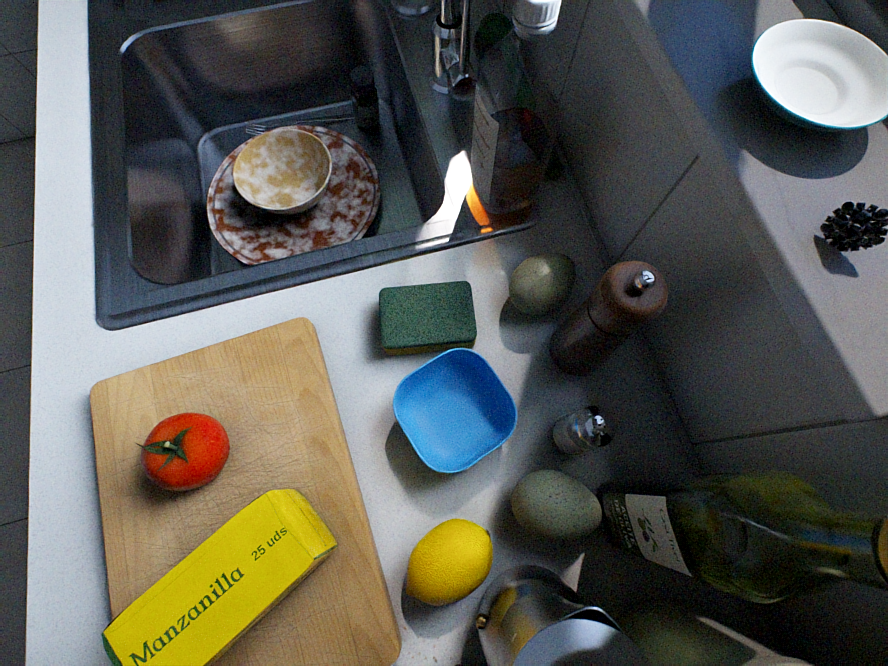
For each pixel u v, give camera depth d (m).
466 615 0.392
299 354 0.447
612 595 0.398
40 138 0.555
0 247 1.512
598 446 0.362
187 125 0.730
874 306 0.251
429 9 0.621
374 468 0.431
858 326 0.247
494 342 0.473
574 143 0.515
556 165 0.533
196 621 0.306
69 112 0.568
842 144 0.287
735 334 0.341
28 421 1.326
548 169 0.529
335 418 0.427
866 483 0.266
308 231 0.701
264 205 0.680
